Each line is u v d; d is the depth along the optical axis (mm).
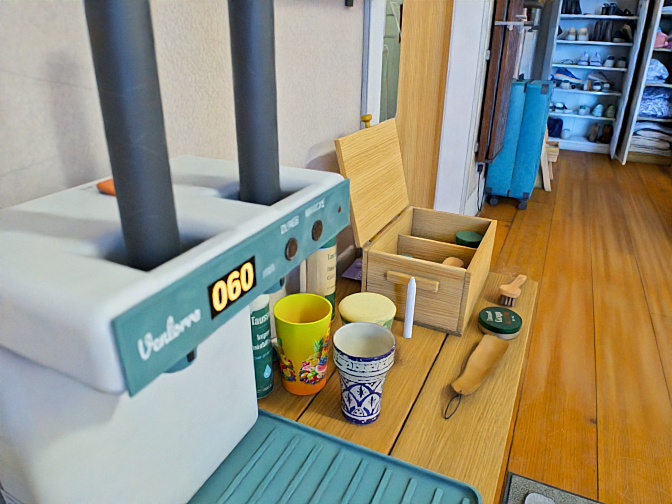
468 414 623
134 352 211
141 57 221
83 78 404
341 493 504
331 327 812
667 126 4007
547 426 1207
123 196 245
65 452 324
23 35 350
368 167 847
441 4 2042
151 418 403
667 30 4019
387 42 4774
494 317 802
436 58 2140
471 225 975
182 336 240
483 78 2201
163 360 230
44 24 362
